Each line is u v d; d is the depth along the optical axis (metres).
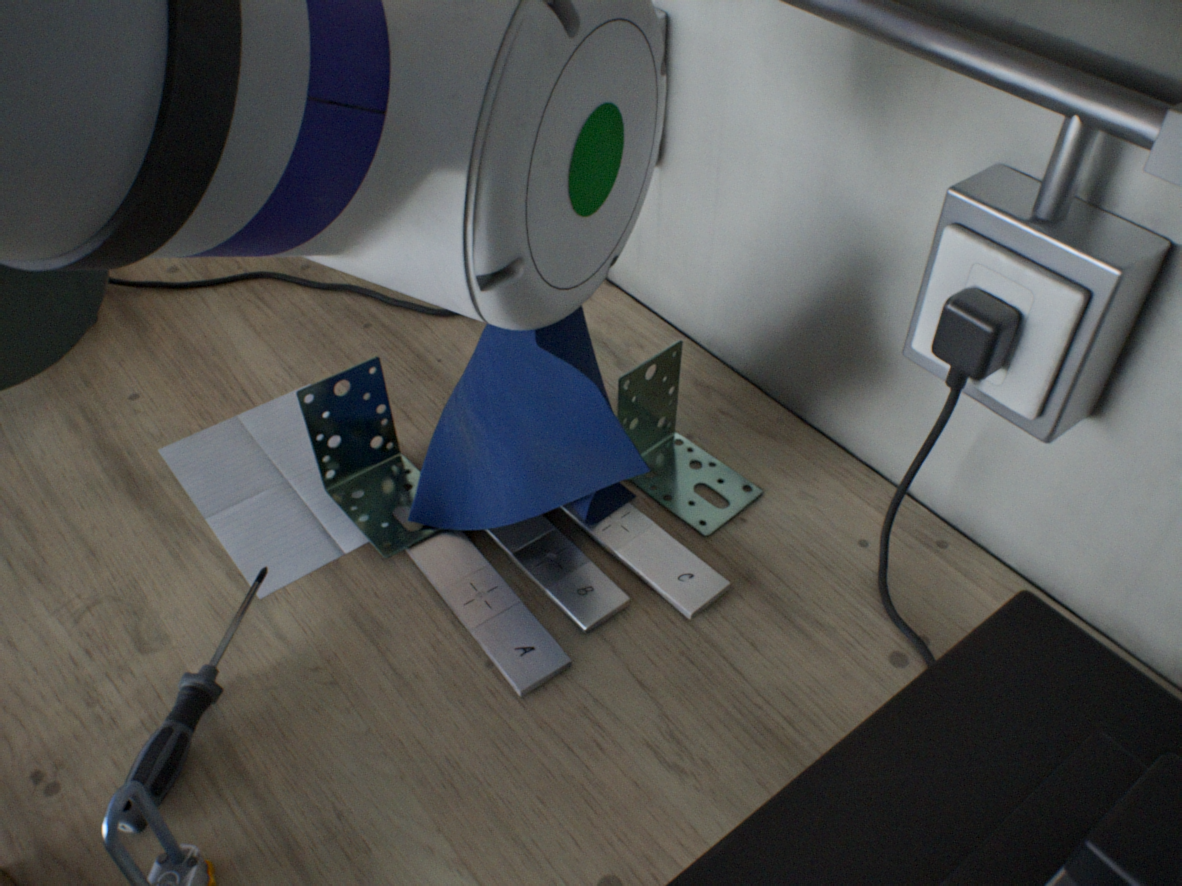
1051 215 0.505
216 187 0.193
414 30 0.224
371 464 0.739
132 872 0.450
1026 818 0.224
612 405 0.796
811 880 0.225
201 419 0.781
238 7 0.175
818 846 0.231
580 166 0.257
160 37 0.165
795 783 0.243
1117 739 0.251
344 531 0.697
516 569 0.673
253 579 0.666
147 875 0.523
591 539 0.693
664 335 0.863
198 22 0.168
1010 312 0.519
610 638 0.634
